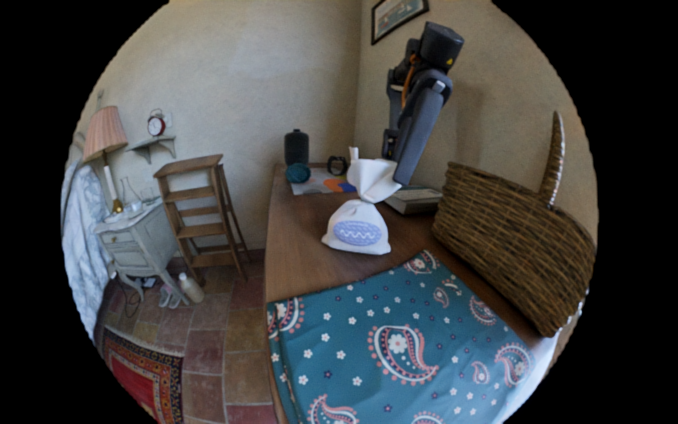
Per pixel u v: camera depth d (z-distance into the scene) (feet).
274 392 0.187
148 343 1.081
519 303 0.263
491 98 0.634
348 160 3.228
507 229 0.340
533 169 0.490
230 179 2.612
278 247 0.624
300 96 2.297
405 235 0.754
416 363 0.234
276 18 1.316
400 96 1.338
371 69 1.972
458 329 0.288
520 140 0.535
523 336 0.173
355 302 0.399
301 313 0.360
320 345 0.288
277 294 0.423
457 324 0.303
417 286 0.446
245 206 2.977
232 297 2.619
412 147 0.437
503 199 0.344
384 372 0.227
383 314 0.365
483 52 0.457
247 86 1.914
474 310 0.319
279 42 1.637
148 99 1.180
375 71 1.898
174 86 1.349
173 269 2.851
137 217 1.294
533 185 0.512
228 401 0.947
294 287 0.453
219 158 2.053
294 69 2.001
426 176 1.531
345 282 0.484
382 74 1.777
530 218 0.252
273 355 0.258
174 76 1.241
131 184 1.693
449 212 0.598
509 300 0.317
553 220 0.168
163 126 1.451
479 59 0.537
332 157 1.722
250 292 2.813
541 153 0.395
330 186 1.415
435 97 0.384
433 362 0.226
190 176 2.271
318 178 1.677
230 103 1.962
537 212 0.226
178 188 2.260
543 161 0.395
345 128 2.853
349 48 1.992
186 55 1.119
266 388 1.298
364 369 0.238
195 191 2.019
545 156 0.368
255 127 2.330
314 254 0.602
